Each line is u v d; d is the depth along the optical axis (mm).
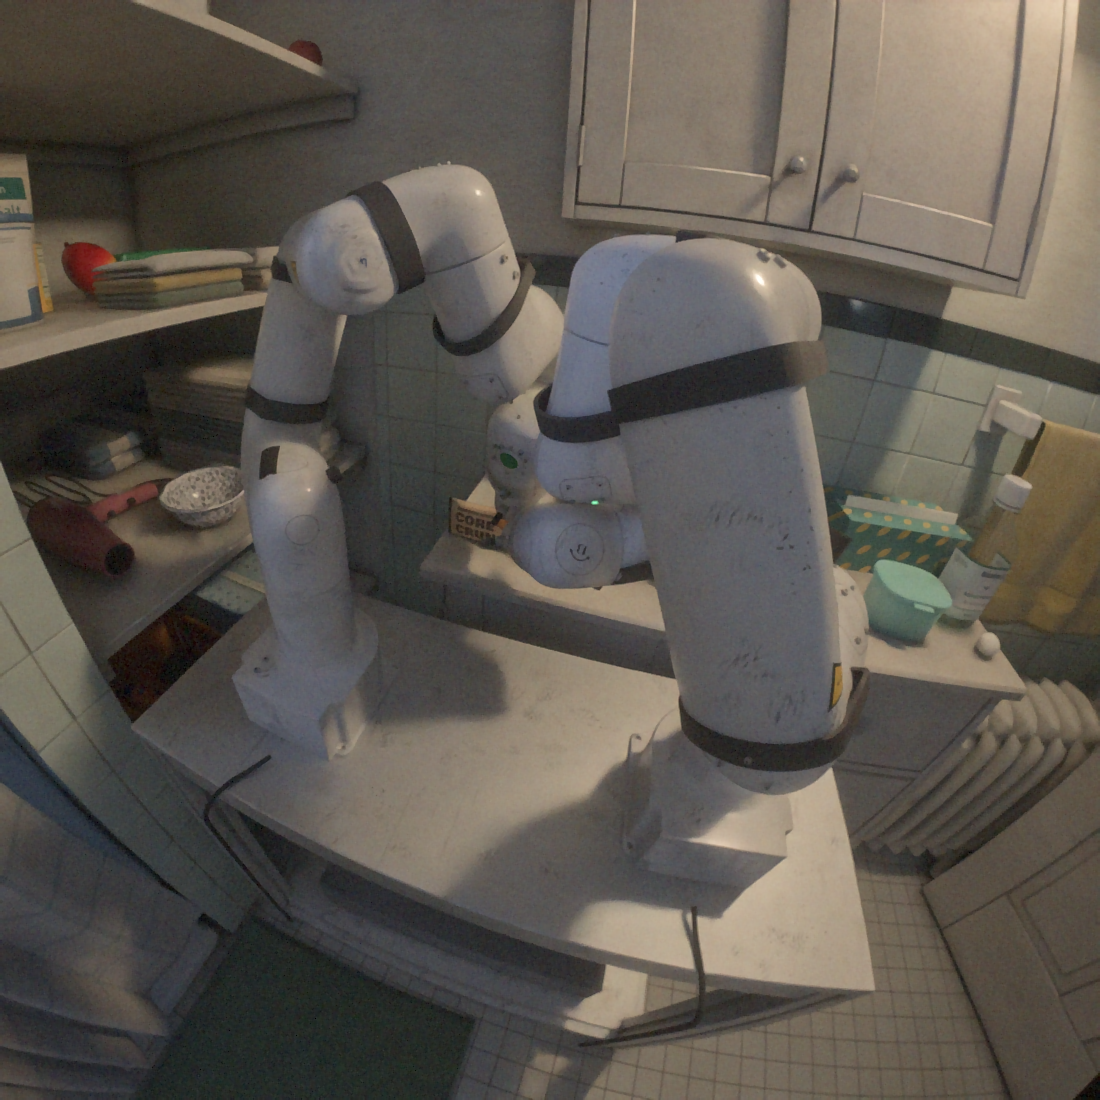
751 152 439
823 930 236
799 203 437
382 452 1004
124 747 462
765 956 230
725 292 146
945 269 393
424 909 619
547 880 304
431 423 932
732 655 164
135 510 731
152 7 344
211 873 624
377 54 673
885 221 404
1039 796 504
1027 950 365
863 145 382
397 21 638
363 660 427
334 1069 490
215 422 785
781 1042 478
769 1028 507
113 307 528
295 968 644
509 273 337
